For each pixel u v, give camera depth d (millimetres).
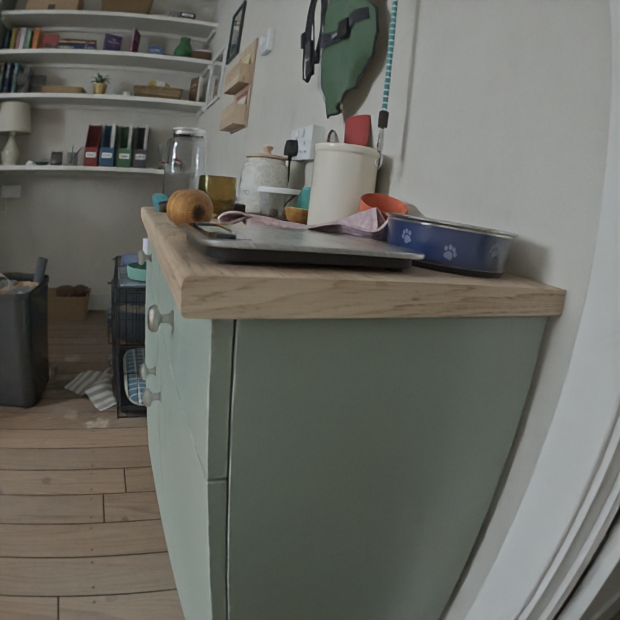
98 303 2953
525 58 474
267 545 382
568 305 449
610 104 360
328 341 345
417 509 456
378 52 798
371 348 364
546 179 470
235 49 1940
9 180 2463
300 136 1063
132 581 875
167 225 616
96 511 1088
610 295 383
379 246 410
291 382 342
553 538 424
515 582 465
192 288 283
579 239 432
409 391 396
